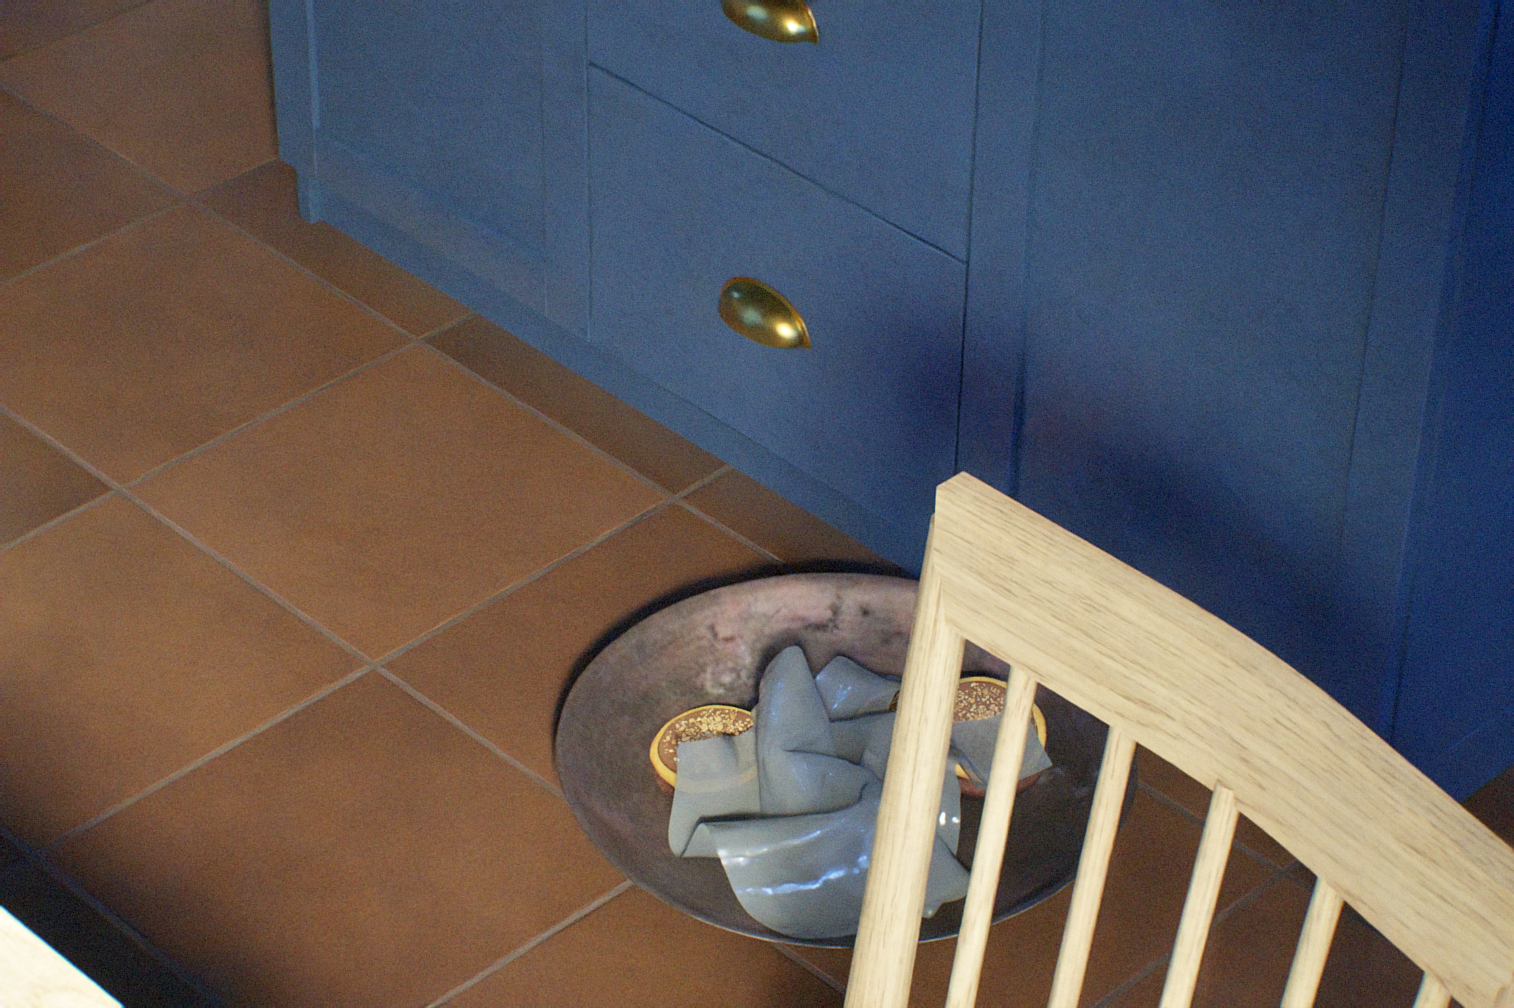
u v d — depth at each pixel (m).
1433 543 2.767
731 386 3.235
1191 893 1.775
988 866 1.885
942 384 3.034
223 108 3.805
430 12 3.334
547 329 3.452
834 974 2.828
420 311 3.522
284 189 3.686
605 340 3.338
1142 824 2.969
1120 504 2.954
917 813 1.906
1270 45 2.640
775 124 3.047
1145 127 2.762
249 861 2.915
